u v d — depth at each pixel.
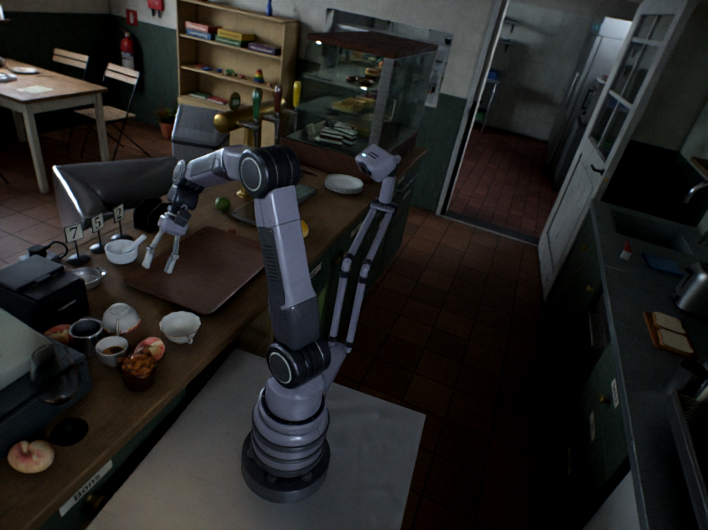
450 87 4.039
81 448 0.938
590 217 2.881
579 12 7.177
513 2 7.445
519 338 3.054
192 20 4.594
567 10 7.224
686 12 2.417
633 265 2.180
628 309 1.819
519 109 8.125
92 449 0.940
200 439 1.085
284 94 4.446
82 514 0.977
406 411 1.262
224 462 1.045
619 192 3.899
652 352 1.593
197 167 0.893
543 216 5.022
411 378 2.575
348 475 1.068
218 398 1.196
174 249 0.996
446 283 3.500
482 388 2.596
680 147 3.591
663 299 1.938
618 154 2.831
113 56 5.219
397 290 3.310
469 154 6.627
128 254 1.469
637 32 3.213
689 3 2.396
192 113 3.428
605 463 1.410
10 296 1.160
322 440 0.976
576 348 2.275
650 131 3.619
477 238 4.267
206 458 1.046
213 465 1.034
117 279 1.428
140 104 5.413
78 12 4.674
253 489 0.990
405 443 1.171
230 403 1.189
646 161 3.720
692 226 2.801
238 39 4.312
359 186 2.302
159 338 1.242
